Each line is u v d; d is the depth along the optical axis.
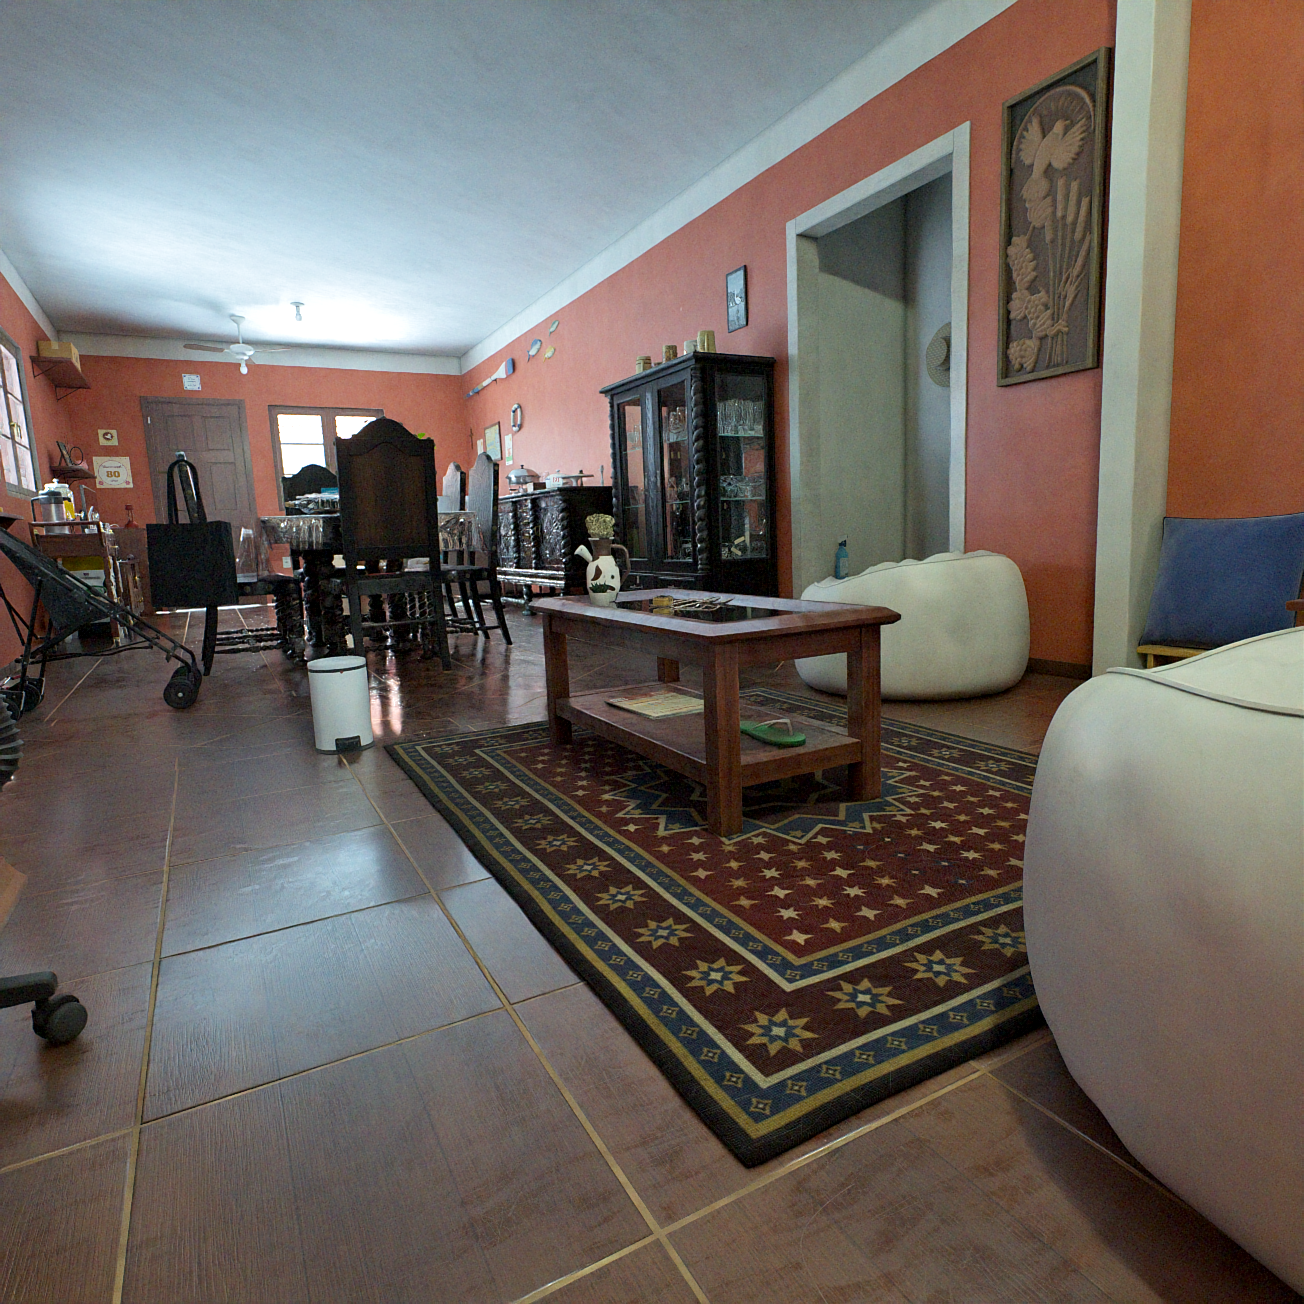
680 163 4.835
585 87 3.970
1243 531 2.521
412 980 1.212
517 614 6.733
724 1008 1.099
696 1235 0.756
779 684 3.330
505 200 5.262
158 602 4.006
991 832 1.670
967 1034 1.017
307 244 5.895
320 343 8.821
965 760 2.169
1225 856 0.649
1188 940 0.670
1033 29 3.060
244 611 8.227
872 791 1.889
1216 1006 0.648
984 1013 1.058
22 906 1.529
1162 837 0.702
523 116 4.219
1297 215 2.412
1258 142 2.478
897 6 3.451
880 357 4.968
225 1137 0.908
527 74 3.838
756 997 1.121
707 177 4.963
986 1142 0.853
